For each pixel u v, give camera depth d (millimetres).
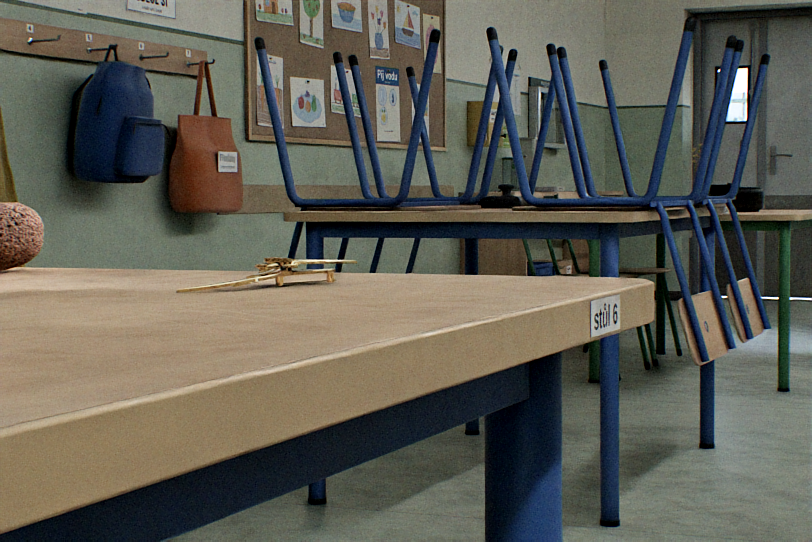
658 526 3364
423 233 3479
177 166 5061
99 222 4789
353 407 479
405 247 7078
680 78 3308
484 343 586
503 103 3457
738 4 9852
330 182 6323
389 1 6827
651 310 820
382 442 626
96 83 4533
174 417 383
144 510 465
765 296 10256
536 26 8815
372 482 3874
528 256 6044
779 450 4334
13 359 453
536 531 805
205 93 5374
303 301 682
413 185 7140
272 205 5839
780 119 10150
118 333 534
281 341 502
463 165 7761
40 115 4501
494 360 597
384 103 6794
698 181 3736
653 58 10070
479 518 3448
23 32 4385
